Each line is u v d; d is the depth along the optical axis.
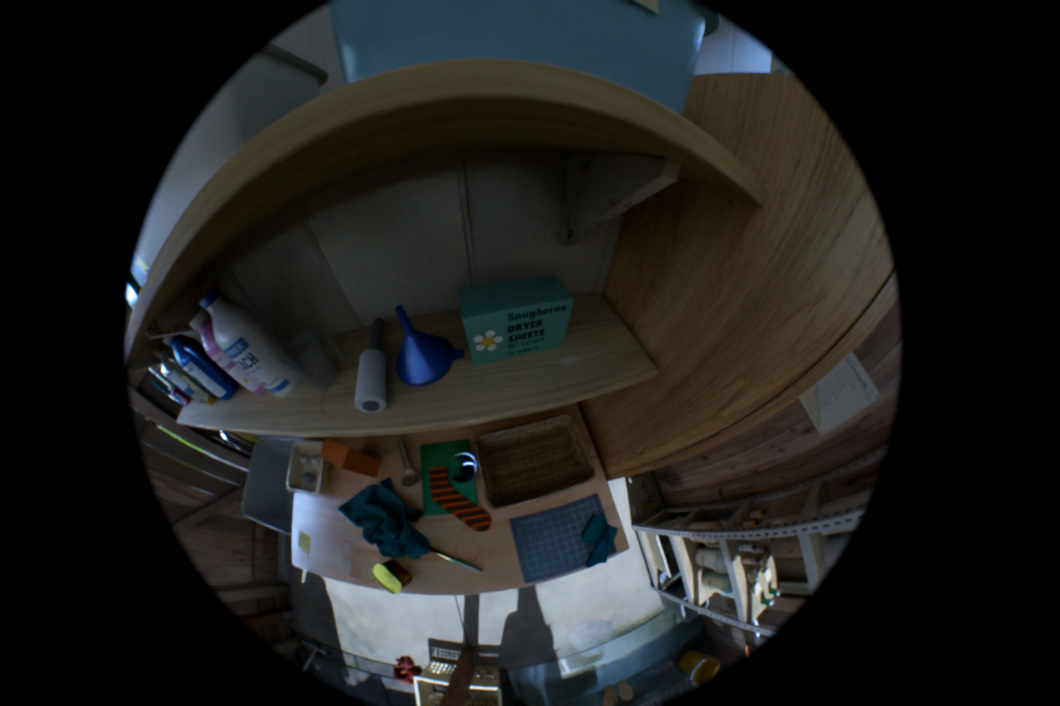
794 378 0.094
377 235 0.283
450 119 0.070
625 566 0.777
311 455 0.530
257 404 0.244
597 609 0.578
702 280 0.218
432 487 0.534
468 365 0.345
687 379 0.274
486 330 0.290
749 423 0.154
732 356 0.185
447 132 0.099
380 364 0.298
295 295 0.293
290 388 0.272
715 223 0.167
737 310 0.170
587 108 0.054
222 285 0.171
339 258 0.285
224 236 0.064
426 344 0.310
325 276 0.297
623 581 0.698
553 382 0.322
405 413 0.280
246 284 0.212
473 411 0.288
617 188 0.180
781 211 0.073
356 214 0.242
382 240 0.293
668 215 0.242
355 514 0.422
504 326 0.294
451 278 0.392
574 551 0.400
